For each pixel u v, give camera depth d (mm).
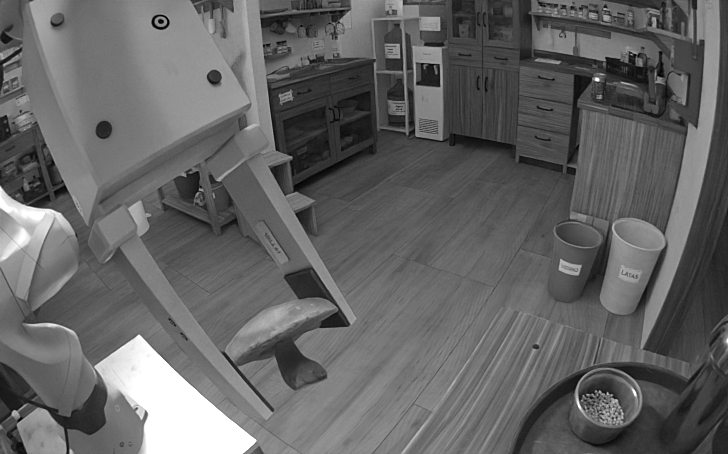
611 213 1790
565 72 2701
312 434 1311
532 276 2012
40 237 360
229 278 2155
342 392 1479
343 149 3392
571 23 2898
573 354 484
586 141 1722
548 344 507
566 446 361
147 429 541
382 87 4224
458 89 3443
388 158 3564
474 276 2054
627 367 422
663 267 1483
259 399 146
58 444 472
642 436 343
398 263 2199
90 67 107
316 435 1307
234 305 1955
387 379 1524
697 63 1046
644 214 1673
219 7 2167
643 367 413
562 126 2933
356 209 2764
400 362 1598
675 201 1499
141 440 516
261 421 1359
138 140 118
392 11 3687
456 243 2332
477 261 2166
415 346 1669
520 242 2296
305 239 177
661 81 2023
